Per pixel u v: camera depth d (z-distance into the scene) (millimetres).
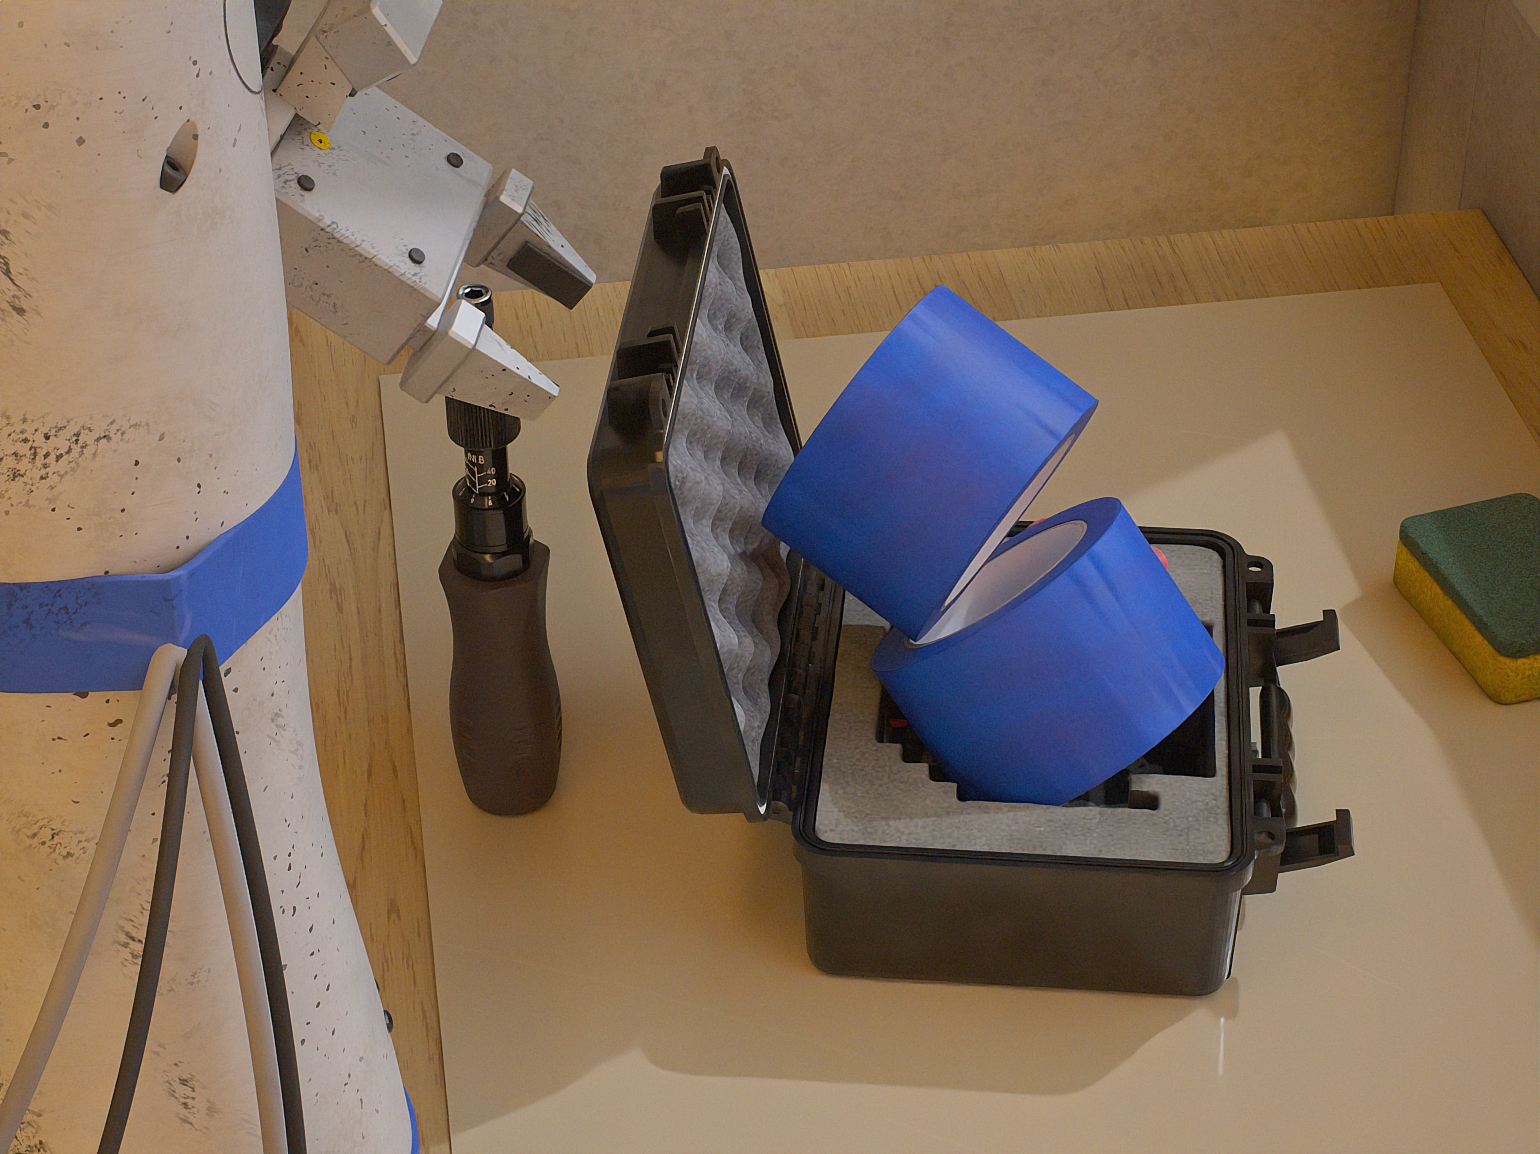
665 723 1140
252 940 726
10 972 749
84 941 701
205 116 658
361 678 1356
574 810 1285
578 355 1553
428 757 1313
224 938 752
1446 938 1222
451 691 1258
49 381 662
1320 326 1566
